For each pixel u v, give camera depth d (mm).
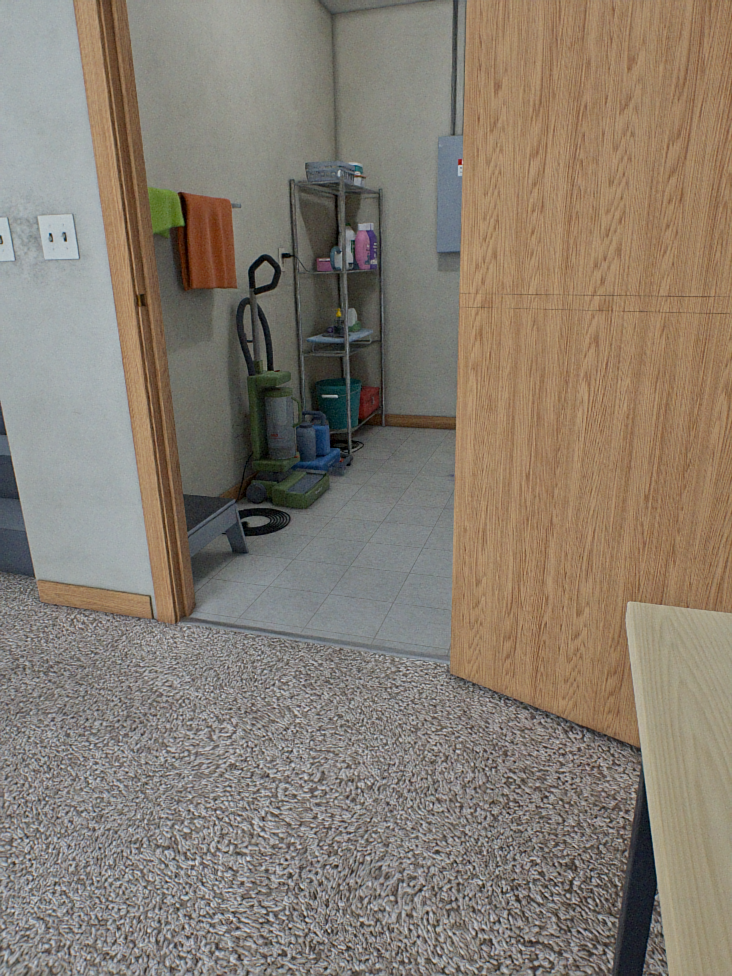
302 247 3726
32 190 1806
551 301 1375
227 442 3071
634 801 1396
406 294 4257
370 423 4598
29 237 1855
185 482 2755
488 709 1690
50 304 1904
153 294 1855
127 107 1691
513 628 1653
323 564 2515
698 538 1323
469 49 1339
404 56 3834
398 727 1633
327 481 3315
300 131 3581
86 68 1639
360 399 4146
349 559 2551
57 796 1447
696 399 1257
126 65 1675
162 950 1117
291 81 3427
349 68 3941
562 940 1117
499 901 1187
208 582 2396
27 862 1288
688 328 1233
